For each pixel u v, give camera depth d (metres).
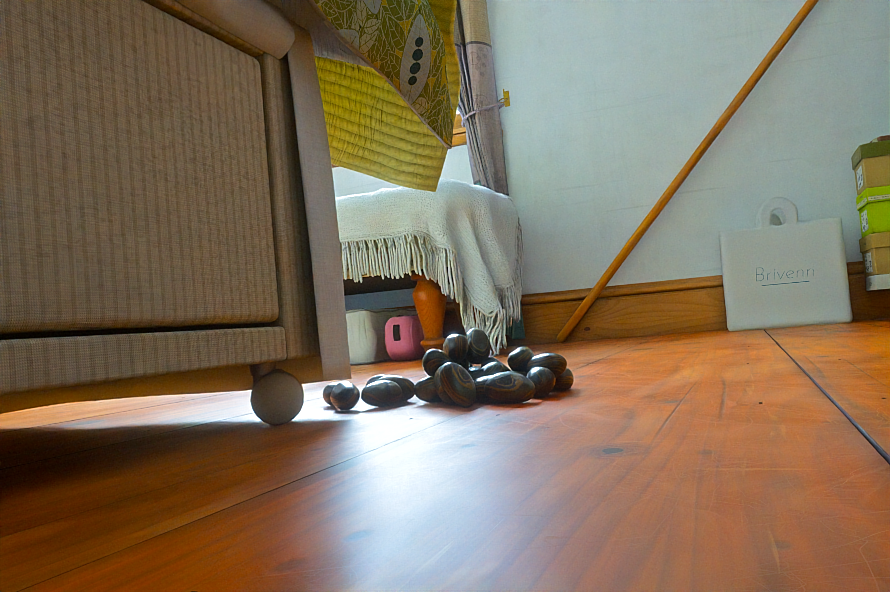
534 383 0.732
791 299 2.088
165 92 0.555
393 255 1.890
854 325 1.832
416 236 1.885
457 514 0.304
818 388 0.622
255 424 0.723
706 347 1.399
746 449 0.388
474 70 2.474
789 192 2.250
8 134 0.429
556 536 0.261
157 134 0.543
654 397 0.658
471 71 2.475
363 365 1.965
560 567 0.228
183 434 0.690
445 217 1.858
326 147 0.745
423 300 1.919
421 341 1.942
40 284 0.440
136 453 0.584
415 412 0.708
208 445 0.595
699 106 2.341
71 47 0.478
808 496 0.286
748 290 2.124
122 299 0.497
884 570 0.203
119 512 0.367
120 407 1.137
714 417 0.509
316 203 0.713
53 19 0.466
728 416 0.509
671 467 0.360
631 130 2.413
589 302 2.394
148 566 0.267
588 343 2.163
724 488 0.309
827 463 0.340
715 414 0.523
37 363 0.433
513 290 1.925
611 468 0.369
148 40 0.543
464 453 0.450
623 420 0.532
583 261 2.462
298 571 0.246
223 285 0.596
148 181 0.530
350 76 0.927
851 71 2.196
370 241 1.902
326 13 0.692
